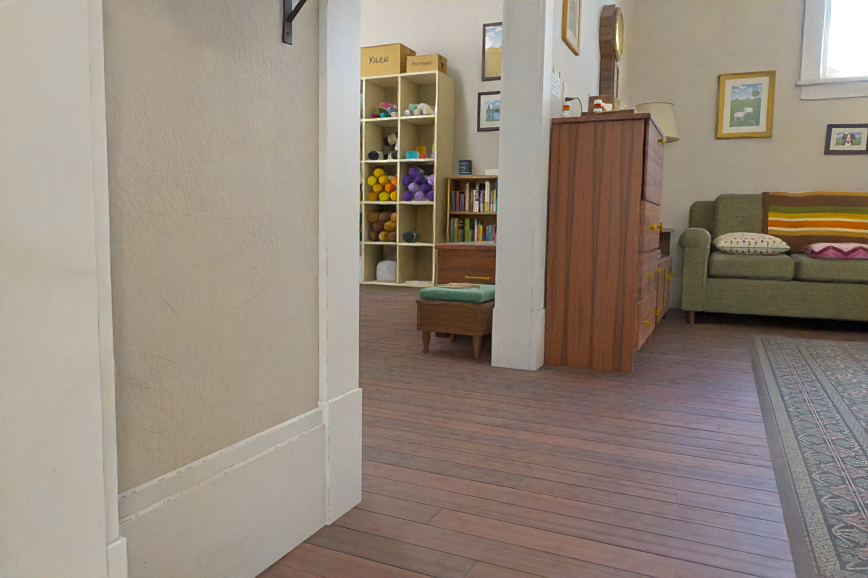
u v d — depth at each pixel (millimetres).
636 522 1293
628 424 1940
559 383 2435
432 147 5528
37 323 588
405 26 5573
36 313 587
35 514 597
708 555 1167
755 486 1486
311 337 1212
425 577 1079
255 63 1028
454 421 1941
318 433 1217
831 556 1159
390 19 5628
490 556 1151
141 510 853
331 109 1196
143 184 843
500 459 1630
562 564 1128
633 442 1777
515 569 1108
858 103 4254
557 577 1085
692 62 4652
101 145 644
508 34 2571
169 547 893
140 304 849
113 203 803
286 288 1134
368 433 1815
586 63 3350
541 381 2462
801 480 1510
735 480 1519
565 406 2123
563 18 2827
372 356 2876
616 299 2626
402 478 1498
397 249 5356
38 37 574
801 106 4391
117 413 826
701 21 4605
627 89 4725
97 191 642
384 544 1188
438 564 1121
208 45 934
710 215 4544
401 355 2908
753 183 4552
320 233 1212
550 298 2741
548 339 2760
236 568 1024
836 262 3649
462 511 1330
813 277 3698
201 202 938
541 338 2702
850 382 2504
